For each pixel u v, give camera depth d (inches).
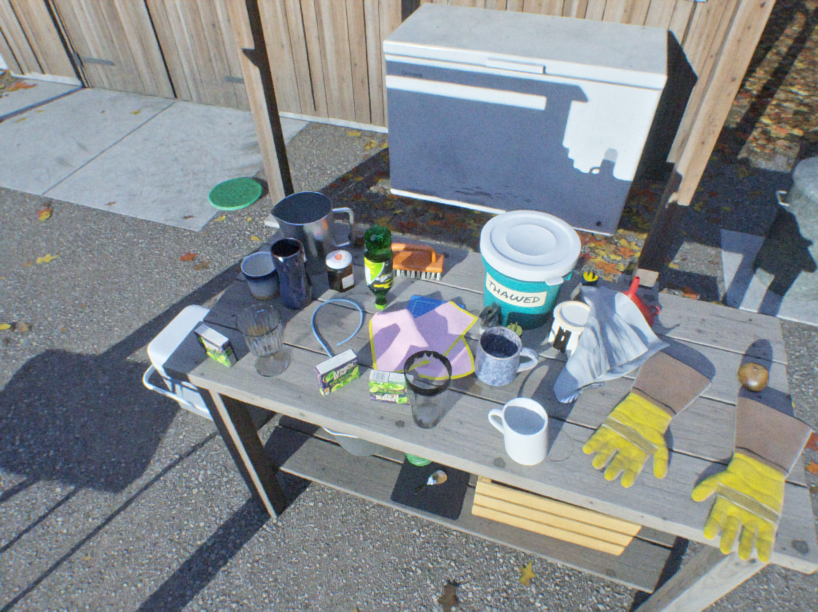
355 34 122.02
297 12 122.22
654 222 84.42
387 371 41.12
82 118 146.30
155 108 149.78
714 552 40.59
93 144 135.86
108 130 141.05
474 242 106.15
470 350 46.18
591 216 103.22
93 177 124.75
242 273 53.36
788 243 88.85
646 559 54.83
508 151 99.69
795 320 90.57
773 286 94.55
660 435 39.38
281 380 44.09
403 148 106.88
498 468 38.46
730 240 105.58
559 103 90.30
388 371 44.60
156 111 148.44
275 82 137.99
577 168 97.40
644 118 87.27
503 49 89.38
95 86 160.61
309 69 131.91
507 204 107.87
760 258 96.36
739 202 115.35
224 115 146.03
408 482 60.96
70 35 149.50
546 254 43.12
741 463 37.70
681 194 78.31
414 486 60.62
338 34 123.36
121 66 151.01
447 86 94.85
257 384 43.83
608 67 84.02
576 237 44.43
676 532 36.18
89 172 126.34
